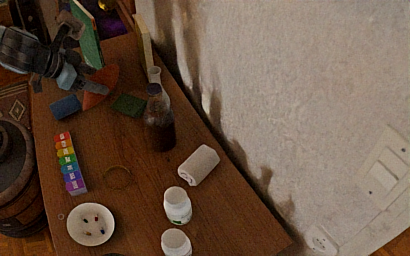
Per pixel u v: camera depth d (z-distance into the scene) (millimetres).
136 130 731
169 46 944
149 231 491
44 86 860
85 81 614
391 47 249
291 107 432
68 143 649
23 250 989
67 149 632
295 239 499
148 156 661
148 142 698
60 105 726
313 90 376
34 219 1032
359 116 306
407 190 235
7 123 1246
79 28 616
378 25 259
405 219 234
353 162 324
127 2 1301
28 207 995
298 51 388
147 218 518
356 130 313
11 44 491
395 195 250
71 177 565
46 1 1825
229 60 585
